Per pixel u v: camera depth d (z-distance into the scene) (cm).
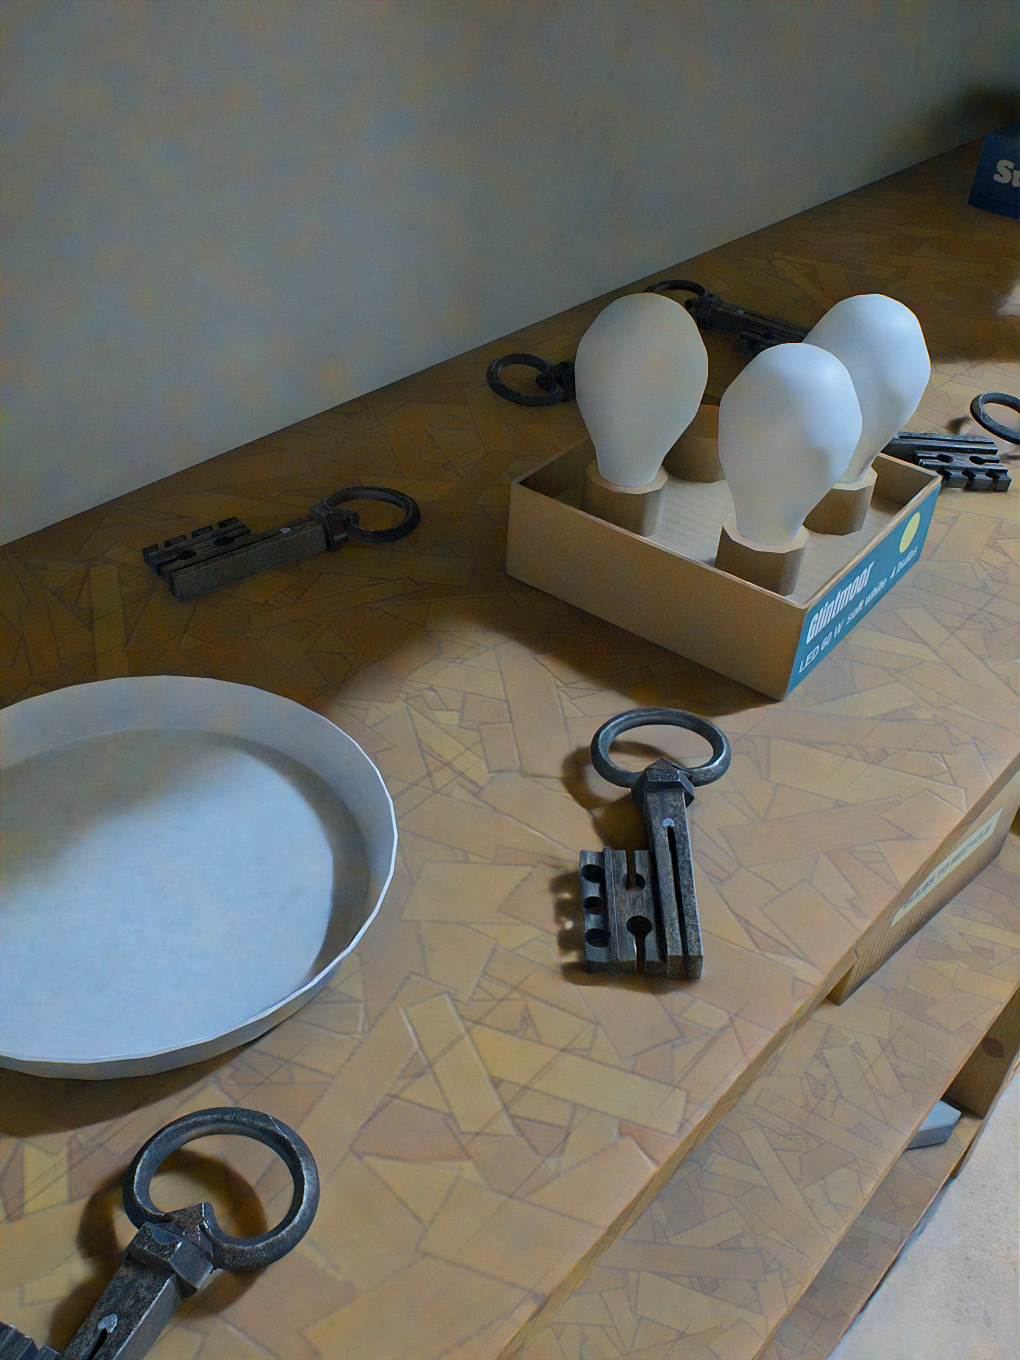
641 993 43.9
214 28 58.9
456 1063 41.2
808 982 44.7
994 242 105.7
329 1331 34.5
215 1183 37.5
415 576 62.5
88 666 55.6
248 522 65.3
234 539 61.9
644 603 58.6
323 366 73.7
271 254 67.2
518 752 53.0
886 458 64.6
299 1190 35.7
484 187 77.4
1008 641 61.5
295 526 62.2
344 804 49.5
